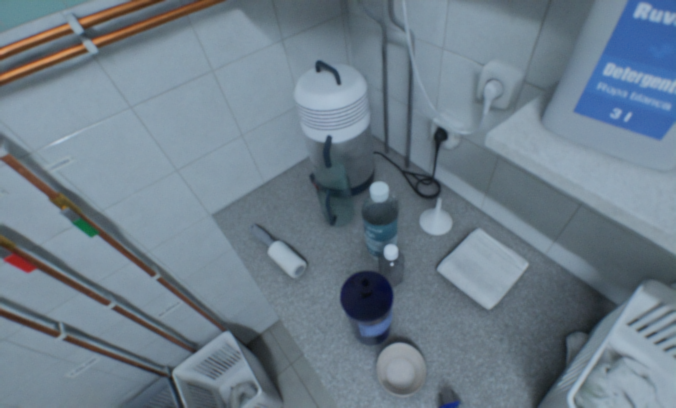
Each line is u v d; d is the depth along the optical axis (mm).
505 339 703
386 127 1026
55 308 874
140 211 870
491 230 880
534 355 677
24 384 948
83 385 1103
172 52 702
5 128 598
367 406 653
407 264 844
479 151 810
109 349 1084
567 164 389
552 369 656
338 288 823
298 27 852
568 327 703
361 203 989
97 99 665
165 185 873
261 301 1510
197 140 857
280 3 786
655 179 361
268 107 937
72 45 565
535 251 826
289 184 1073
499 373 663
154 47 676
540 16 528
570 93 380
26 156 643
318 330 761
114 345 1088
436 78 790
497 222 894
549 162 394
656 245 580
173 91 749
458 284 765
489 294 731
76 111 654
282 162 1095
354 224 943
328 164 798
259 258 905
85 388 1118
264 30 800
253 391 1450
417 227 913
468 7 620
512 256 779
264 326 1665
